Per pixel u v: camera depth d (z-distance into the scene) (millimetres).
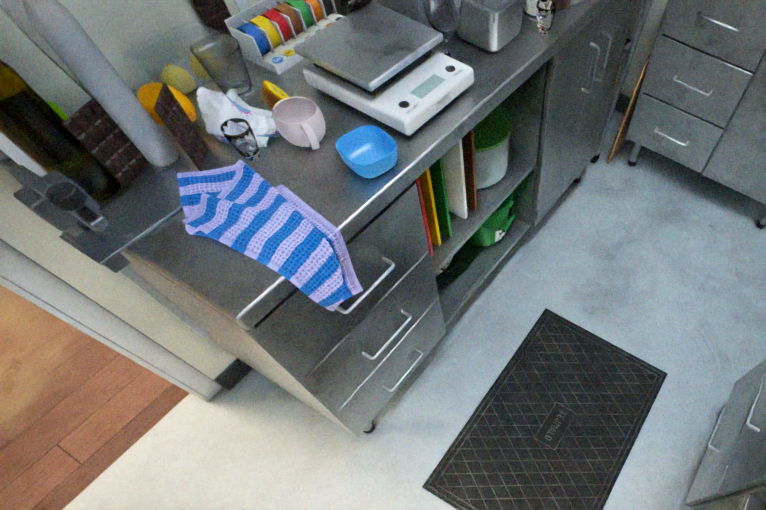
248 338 773
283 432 1465
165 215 731
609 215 2045
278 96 839
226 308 672
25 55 726
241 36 888
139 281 783
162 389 1491
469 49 1028
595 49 1383
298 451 1442
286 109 822
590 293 1836
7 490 1314
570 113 1475
